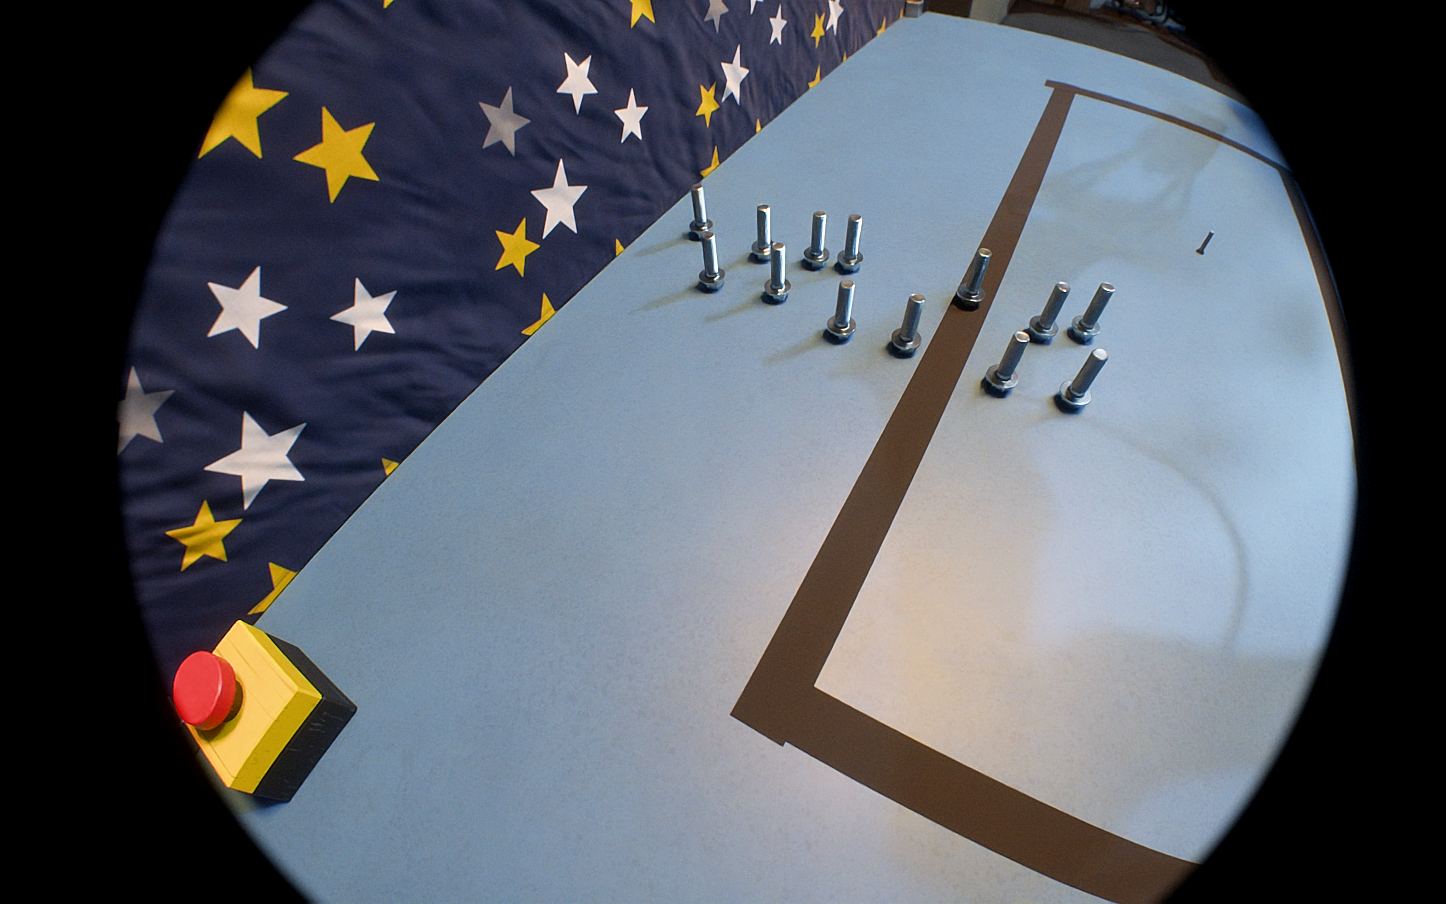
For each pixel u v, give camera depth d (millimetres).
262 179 235
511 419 406
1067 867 228
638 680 294
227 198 223
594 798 260
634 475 371
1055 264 481
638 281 492
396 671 300
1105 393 391
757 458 374
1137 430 371
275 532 315
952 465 362
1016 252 493
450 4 278
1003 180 568
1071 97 704
